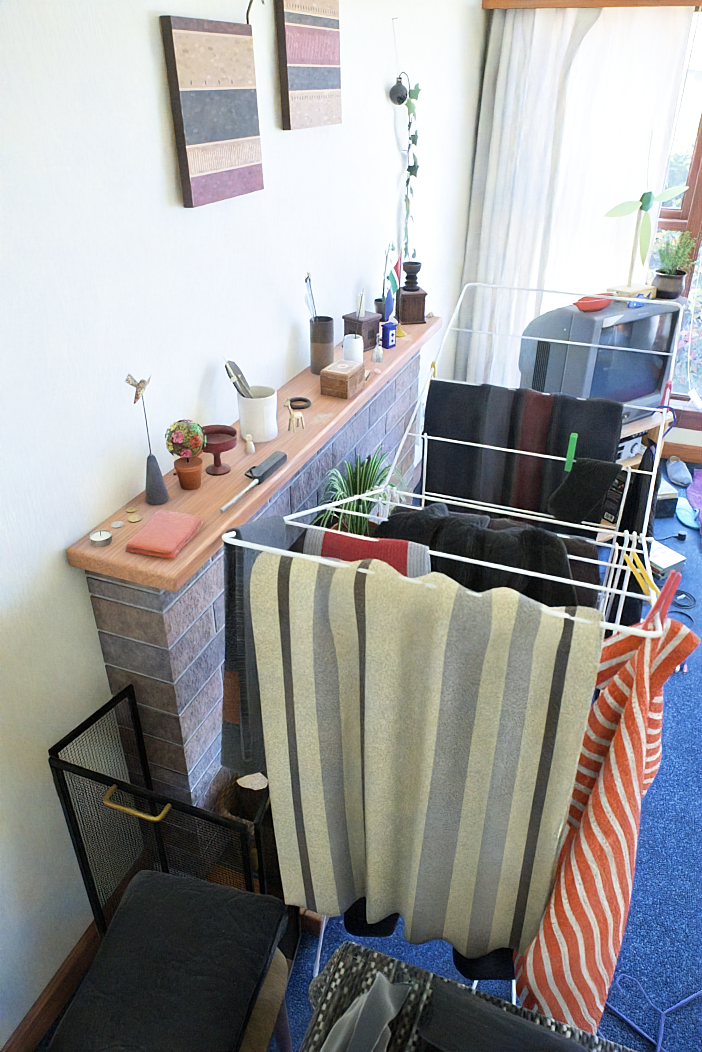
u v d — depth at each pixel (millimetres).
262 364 1933
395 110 2467
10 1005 1463
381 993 933
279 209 1857
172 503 1492
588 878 905
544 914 961
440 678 820
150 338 1469
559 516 1505
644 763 857
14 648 1281
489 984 1663
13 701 1304
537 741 859
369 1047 861
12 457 1192
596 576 1231
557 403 1550
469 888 997
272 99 1725
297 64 1738
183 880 1270
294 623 862
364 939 1747
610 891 932
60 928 1572
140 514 1454
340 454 2126
